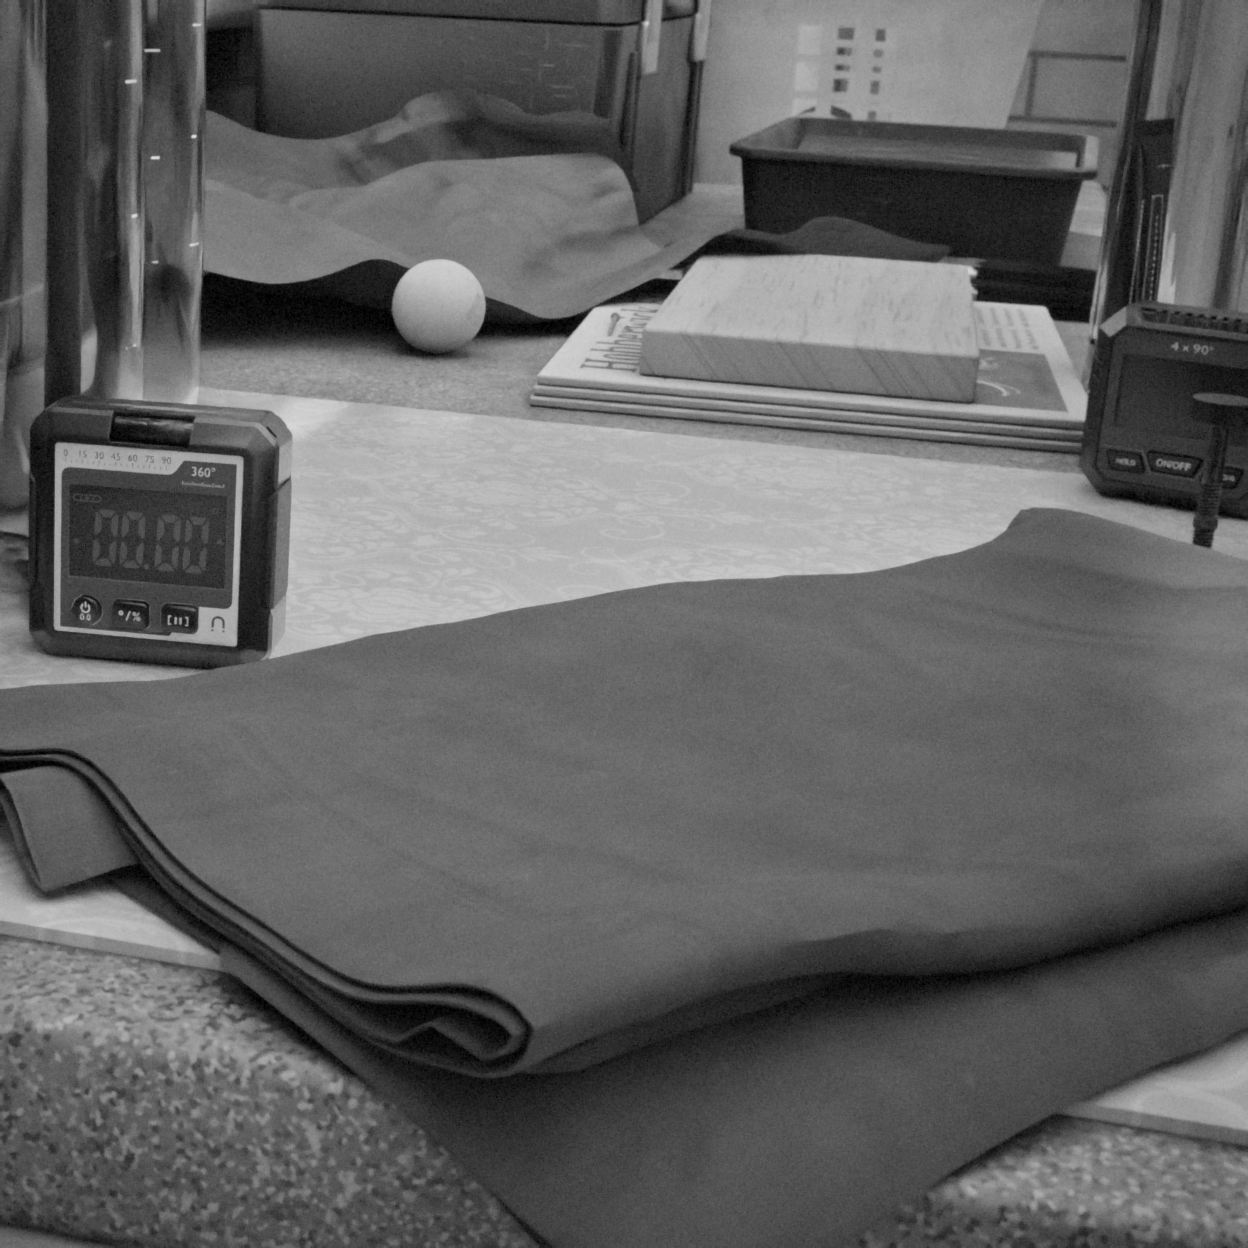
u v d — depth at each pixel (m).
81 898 0.389
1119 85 2.675
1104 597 0.555
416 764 0.428
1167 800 0.421
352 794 0.411
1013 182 1.235
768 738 0.451
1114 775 0.438
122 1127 0.351
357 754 0.429
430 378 0.882
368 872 0.378
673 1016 0.336
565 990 0.308
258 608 0.504
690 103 1.509
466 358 0.928
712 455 0.756
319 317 1.013
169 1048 0.346
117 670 0.510
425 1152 0.337
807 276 0.988
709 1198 0.307
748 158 1.280
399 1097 0.331
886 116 2.504
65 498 0.503
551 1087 0.330
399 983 0.332
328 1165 0.342
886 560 0.632
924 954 0.343
